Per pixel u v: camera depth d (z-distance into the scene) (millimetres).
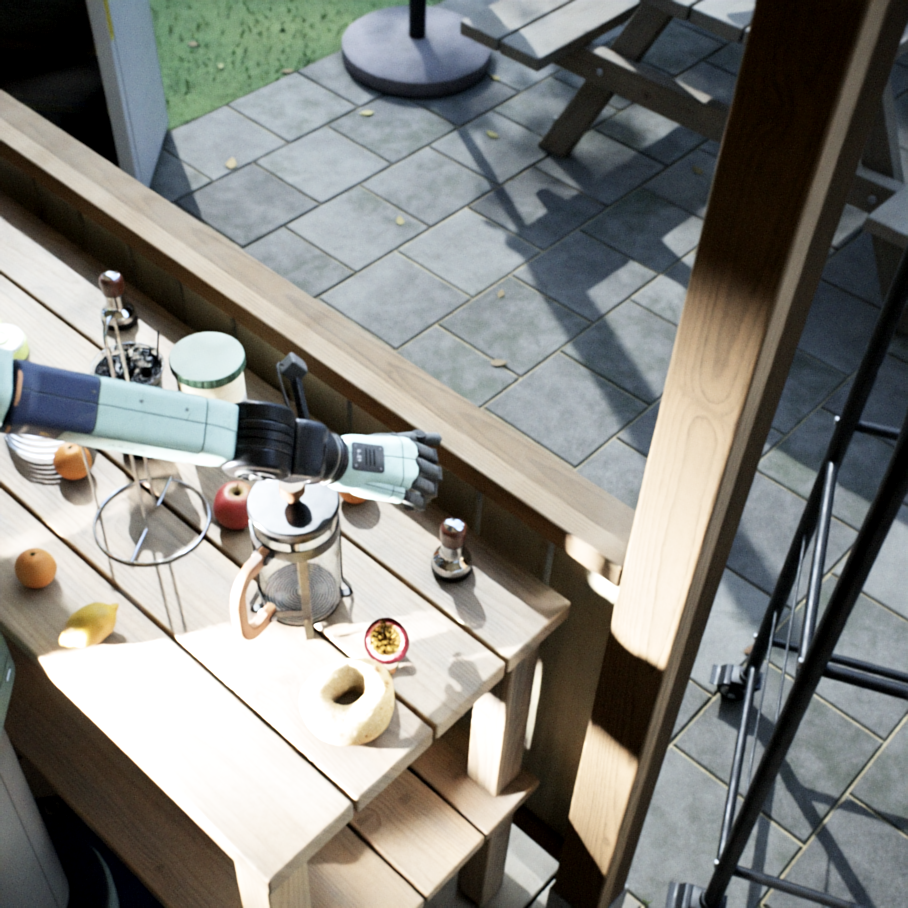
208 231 1905
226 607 1556
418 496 1426
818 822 2333
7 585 1566
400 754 1424
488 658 1519
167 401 1240
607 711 1684
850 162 1053
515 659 1535
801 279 1122
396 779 1909
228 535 1635
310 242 3488
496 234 3550
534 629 1552
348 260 3437
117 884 2146
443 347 3206
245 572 1392
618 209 3656
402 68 4009
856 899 2235
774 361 1193
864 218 3667
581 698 1785
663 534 1390
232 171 3707
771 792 2370
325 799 1382
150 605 1553
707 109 3303
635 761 1704
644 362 3196
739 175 1056
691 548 1369
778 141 1012
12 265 2000
